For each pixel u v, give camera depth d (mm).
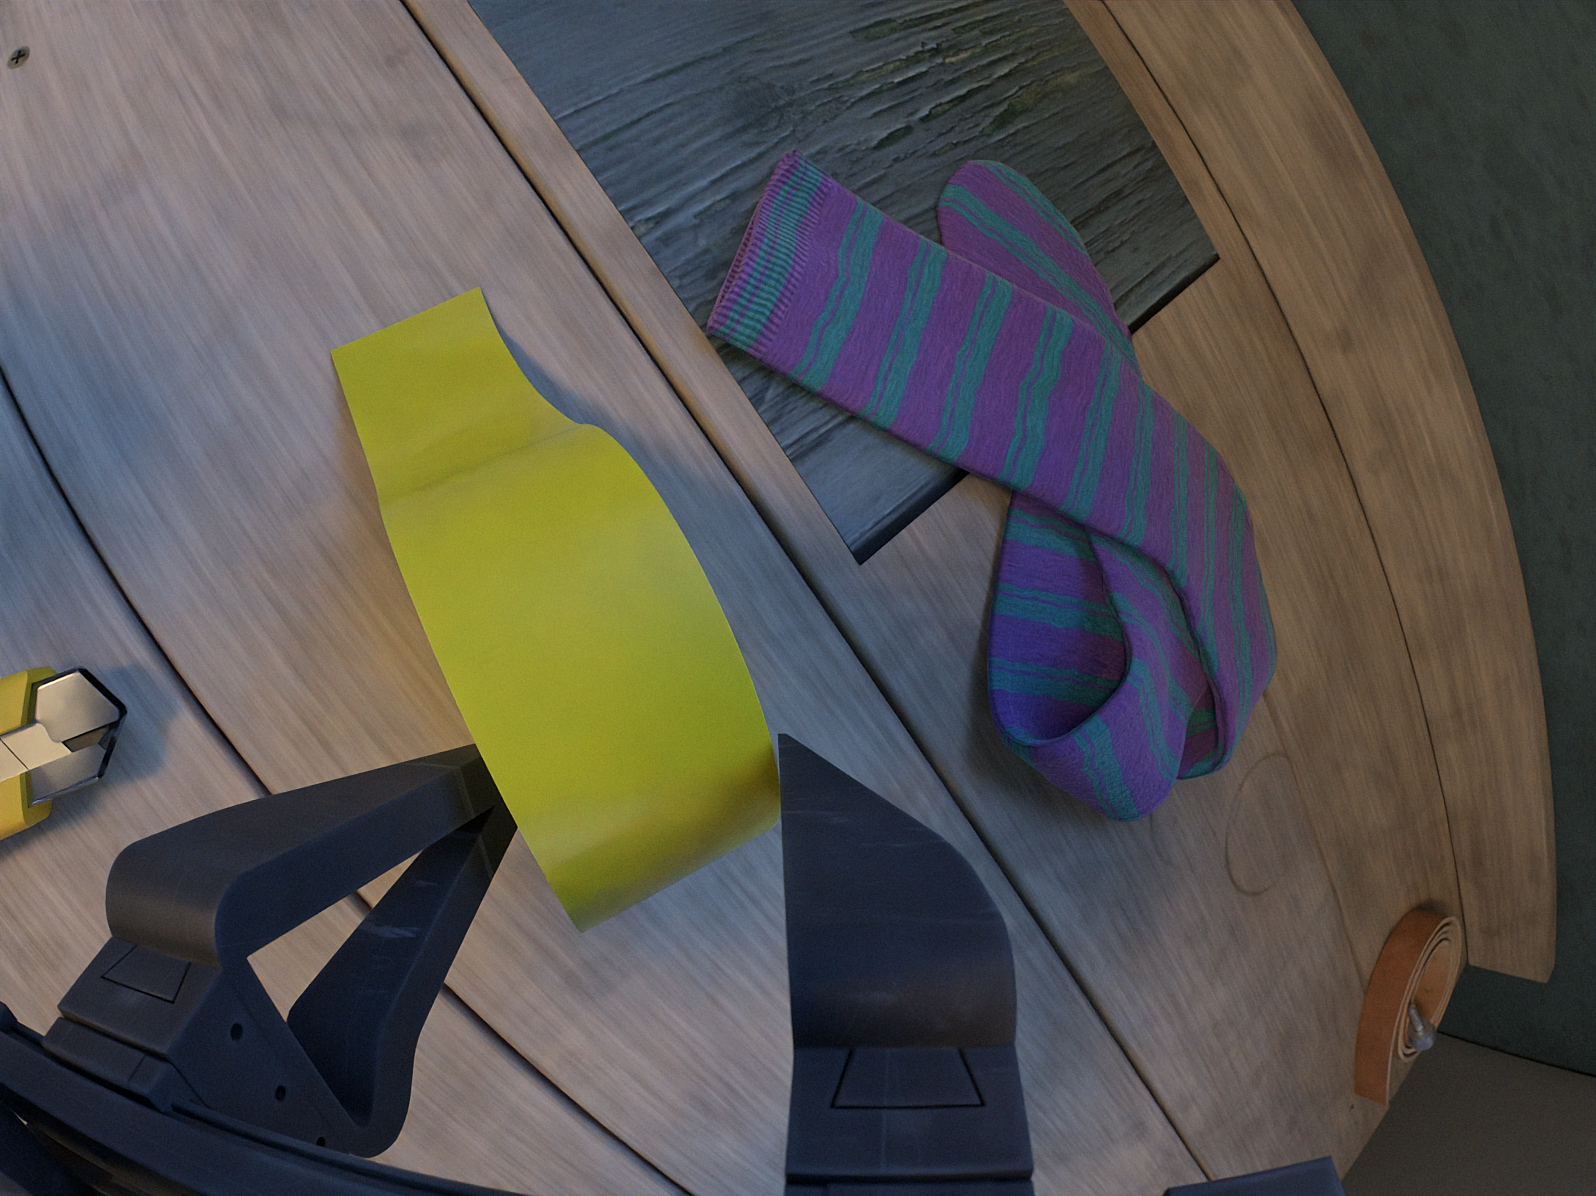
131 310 156
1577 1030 396
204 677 166
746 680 125
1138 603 258
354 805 97
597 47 204
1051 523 259
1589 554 274
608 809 118
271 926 76
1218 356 310
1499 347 266
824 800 102
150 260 157
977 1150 53
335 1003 97
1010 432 245
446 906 113
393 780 109
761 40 225
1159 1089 298
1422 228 266
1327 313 311
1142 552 260
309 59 171
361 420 173
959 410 243
